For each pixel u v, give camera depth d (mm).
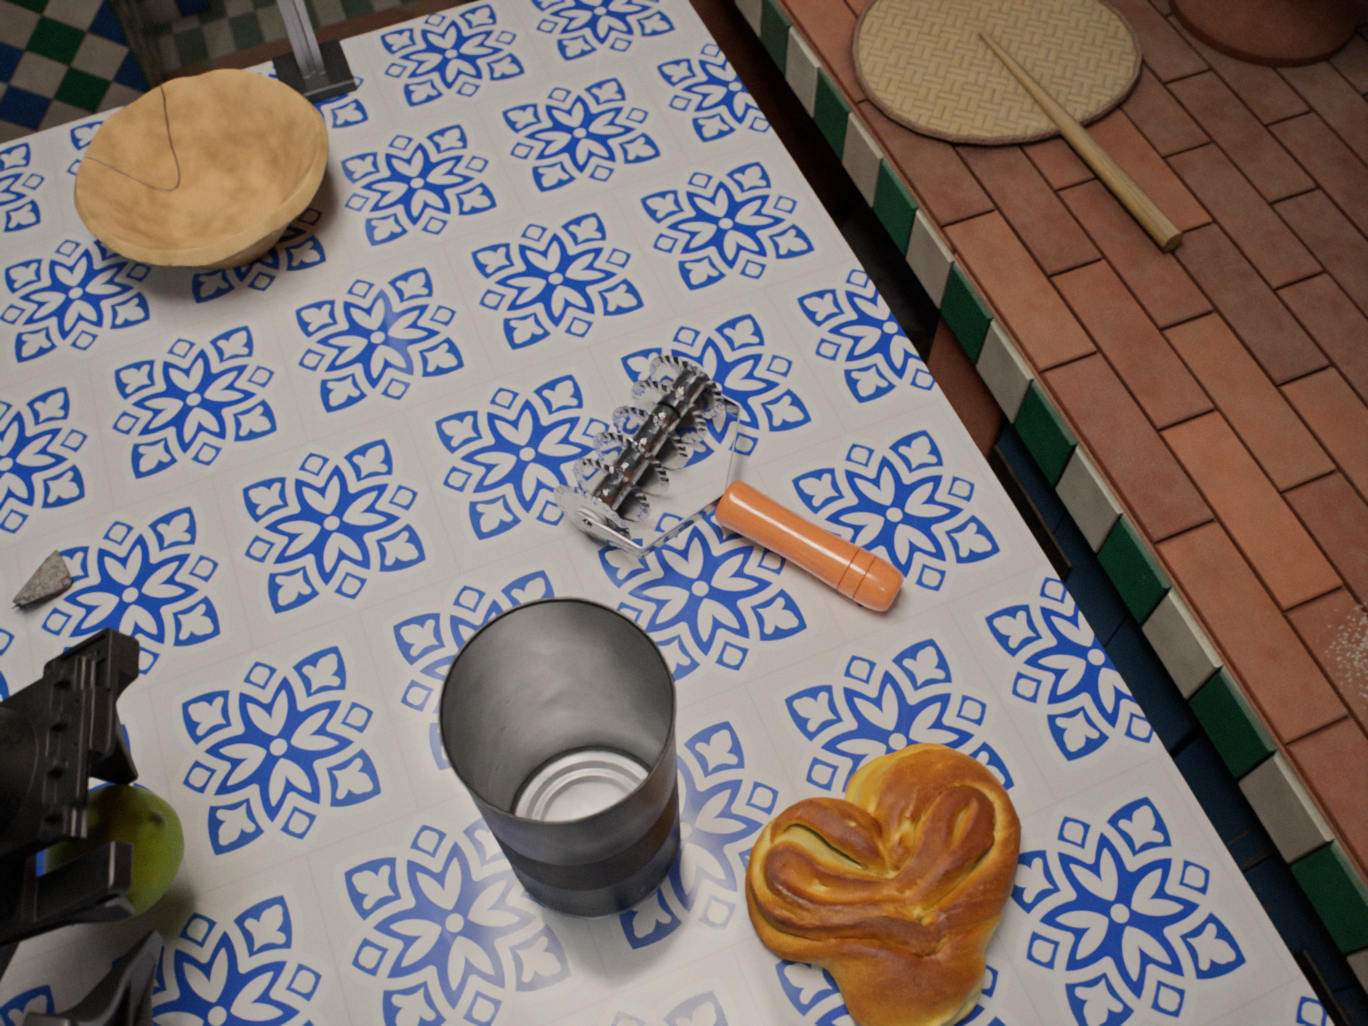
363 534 779
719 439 808
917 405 818
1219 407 836
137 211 876
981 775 645
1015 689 714
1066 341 866
